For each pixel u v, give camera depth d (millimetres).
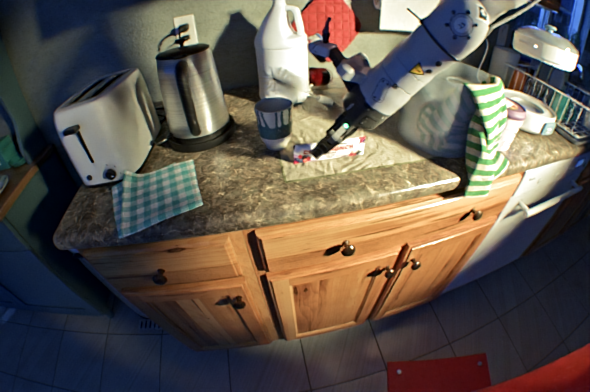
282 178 489
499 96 416
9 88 585
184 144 576
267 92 729
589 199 939
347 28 808
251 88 884
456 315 1028
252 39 804
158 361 912
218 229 420
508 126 487
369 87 354
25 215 634
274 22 615
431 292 926
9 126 719
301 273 578
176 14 697
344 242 517
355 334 1027
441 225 573
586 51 1013
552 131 573
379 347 968
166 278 459
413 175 480
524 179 578
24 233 613
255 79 896
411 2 697
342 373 893
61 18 577
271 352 980
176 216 419
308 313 761
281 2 608
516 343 838
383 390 815
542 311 919
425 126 520
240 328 756
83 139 404
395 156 530
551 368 289
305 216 439
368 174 488
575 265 1063
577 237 1220
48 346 840
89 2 584
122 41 700
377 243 553
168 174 505
